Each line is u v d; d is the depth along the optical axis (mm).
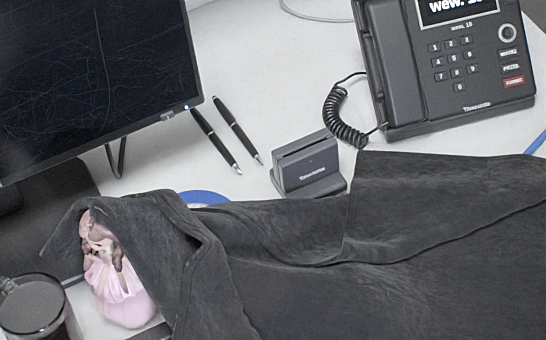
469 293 1136
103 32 1060
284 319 1104
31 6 994
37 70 1053
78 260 1195
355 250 1134
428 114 1264
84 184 1269
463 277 1150
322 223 1197
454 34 1267
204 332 1058
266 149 1300
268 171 1277
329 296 1104
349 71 1377
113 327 1149
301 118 1329
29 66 1044
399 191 1219
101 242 1041
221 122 1336
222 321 1076
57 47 1045
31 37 1020
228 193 1260
